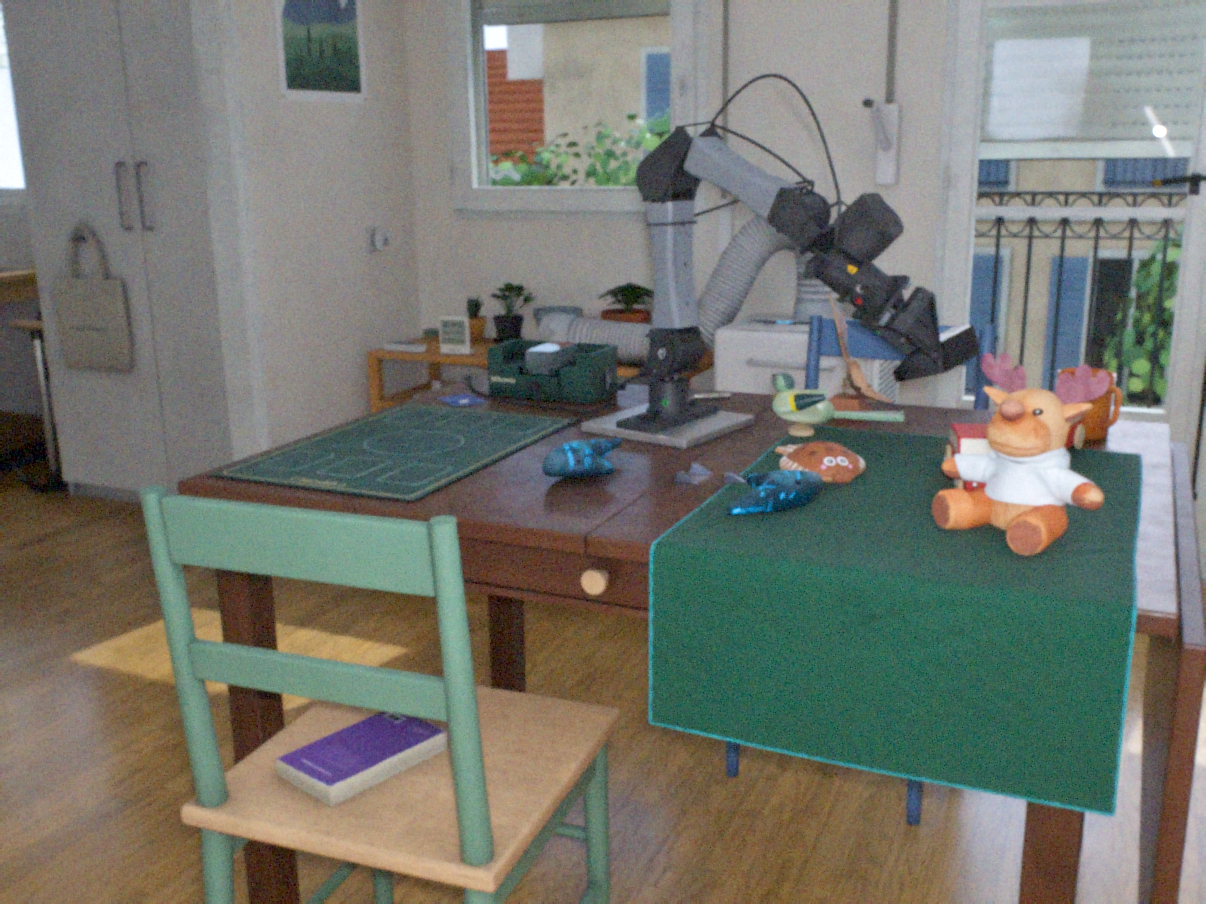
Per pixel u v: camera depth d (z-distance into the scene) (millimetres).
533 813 1322
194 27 3142
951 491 1357
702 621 1325
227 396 3394
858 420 1918
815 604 1263
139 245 3745
